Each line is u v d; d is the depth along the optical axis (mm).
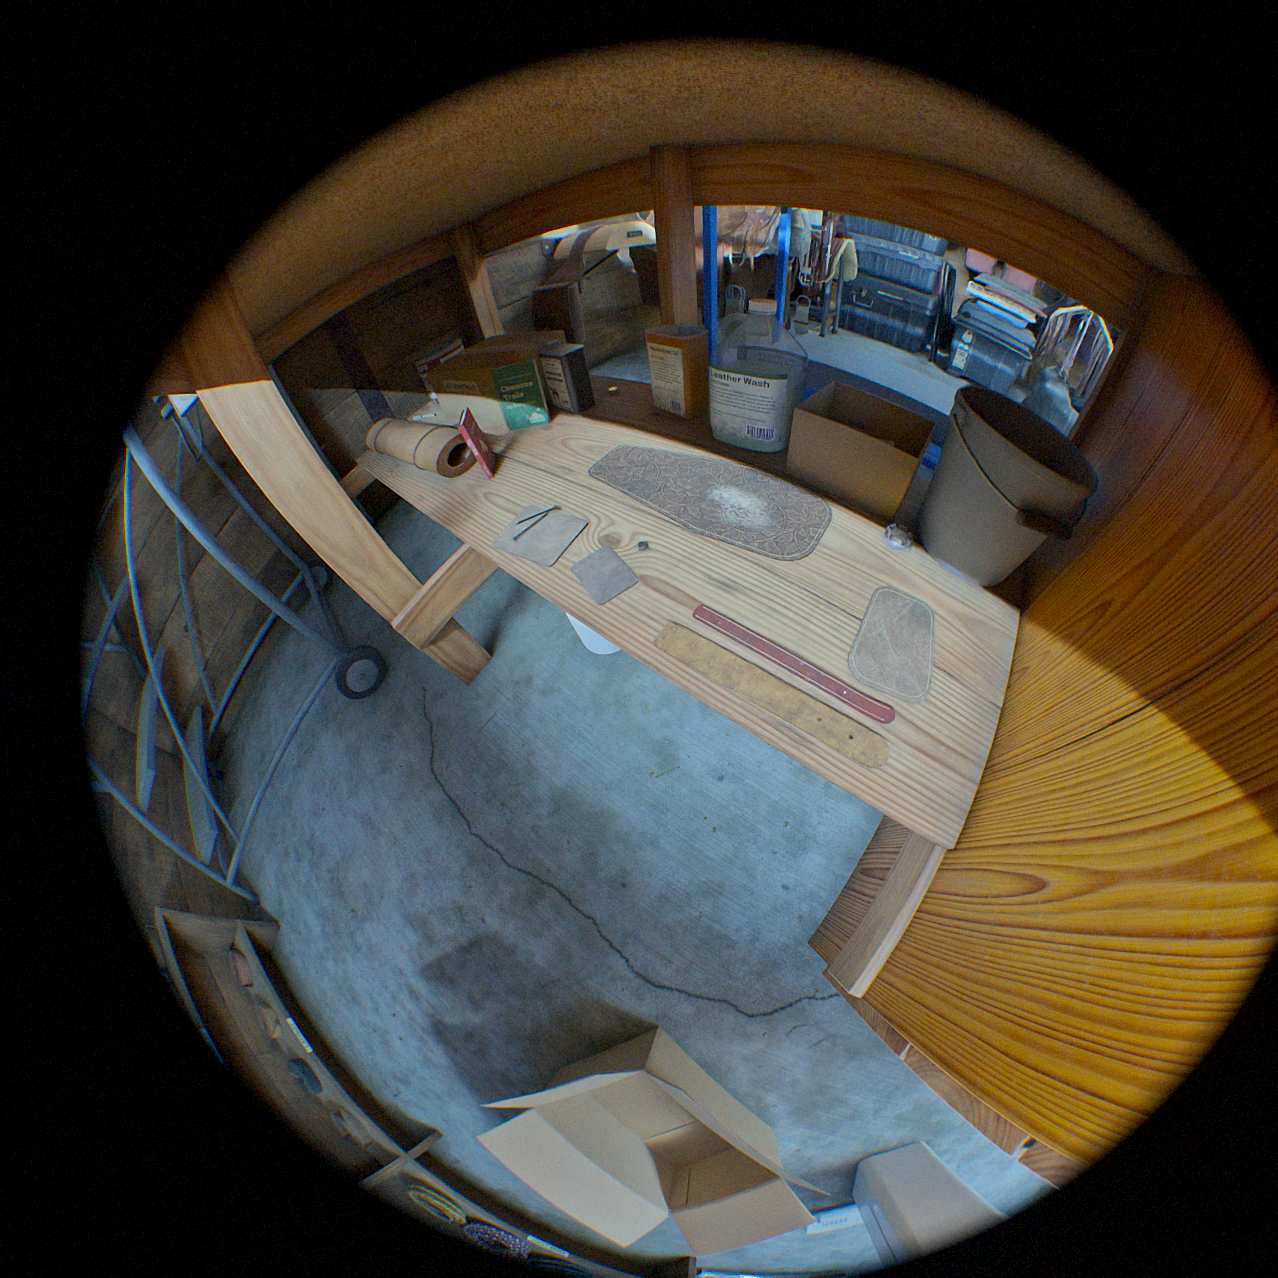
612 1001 490
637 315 1459
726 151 250
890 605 476
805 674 434
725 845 625
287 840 548
